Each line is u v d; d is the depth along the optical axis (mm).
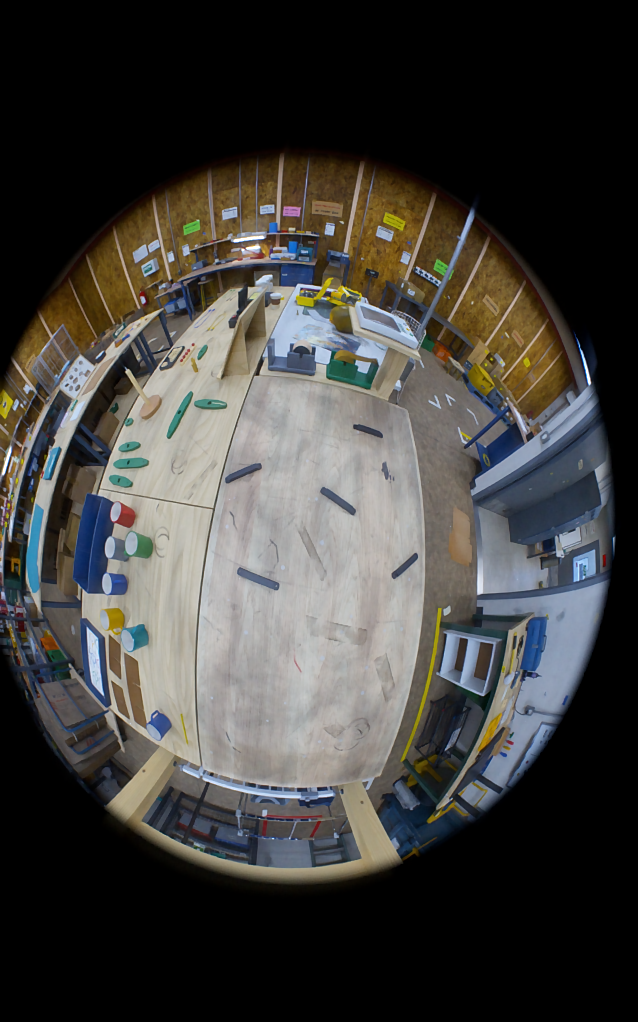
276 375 709
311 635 480
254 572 513
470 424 1951
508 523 1582
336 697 431
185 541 556
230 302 1039
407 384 1936
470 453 1772
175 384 734
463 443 1797
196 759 328
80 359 622
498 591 1323
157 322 2329
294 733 388
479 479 1461
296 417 651
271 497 570
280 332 817
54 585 896
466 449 1777
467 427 1912
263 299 634
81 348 1427
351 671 455
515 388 1901
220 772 300
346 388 723
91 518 496
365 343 850
